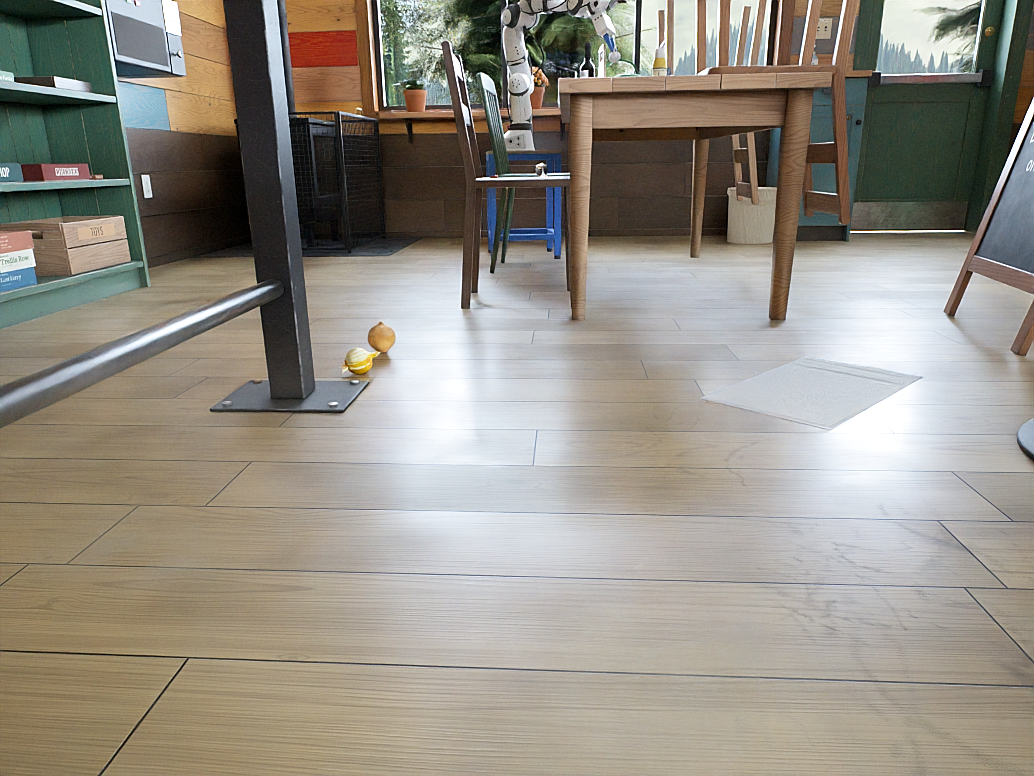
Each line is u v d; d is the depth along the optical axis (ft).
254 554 3.290
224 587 3.035
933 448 4.360
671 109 7.359
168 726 2.283
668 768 2.096
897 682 2.424
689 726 2.251
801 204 14.943
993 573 3.046
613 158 16.324
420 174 16.732
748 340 7.024
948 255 12.802
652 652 2.592
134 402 5.455
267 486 3.987
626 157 16.298
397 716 2.311
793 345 6.810
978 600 2.863
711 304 8.794
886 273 10.928
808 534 3.387
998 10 15.357
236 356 6.733
